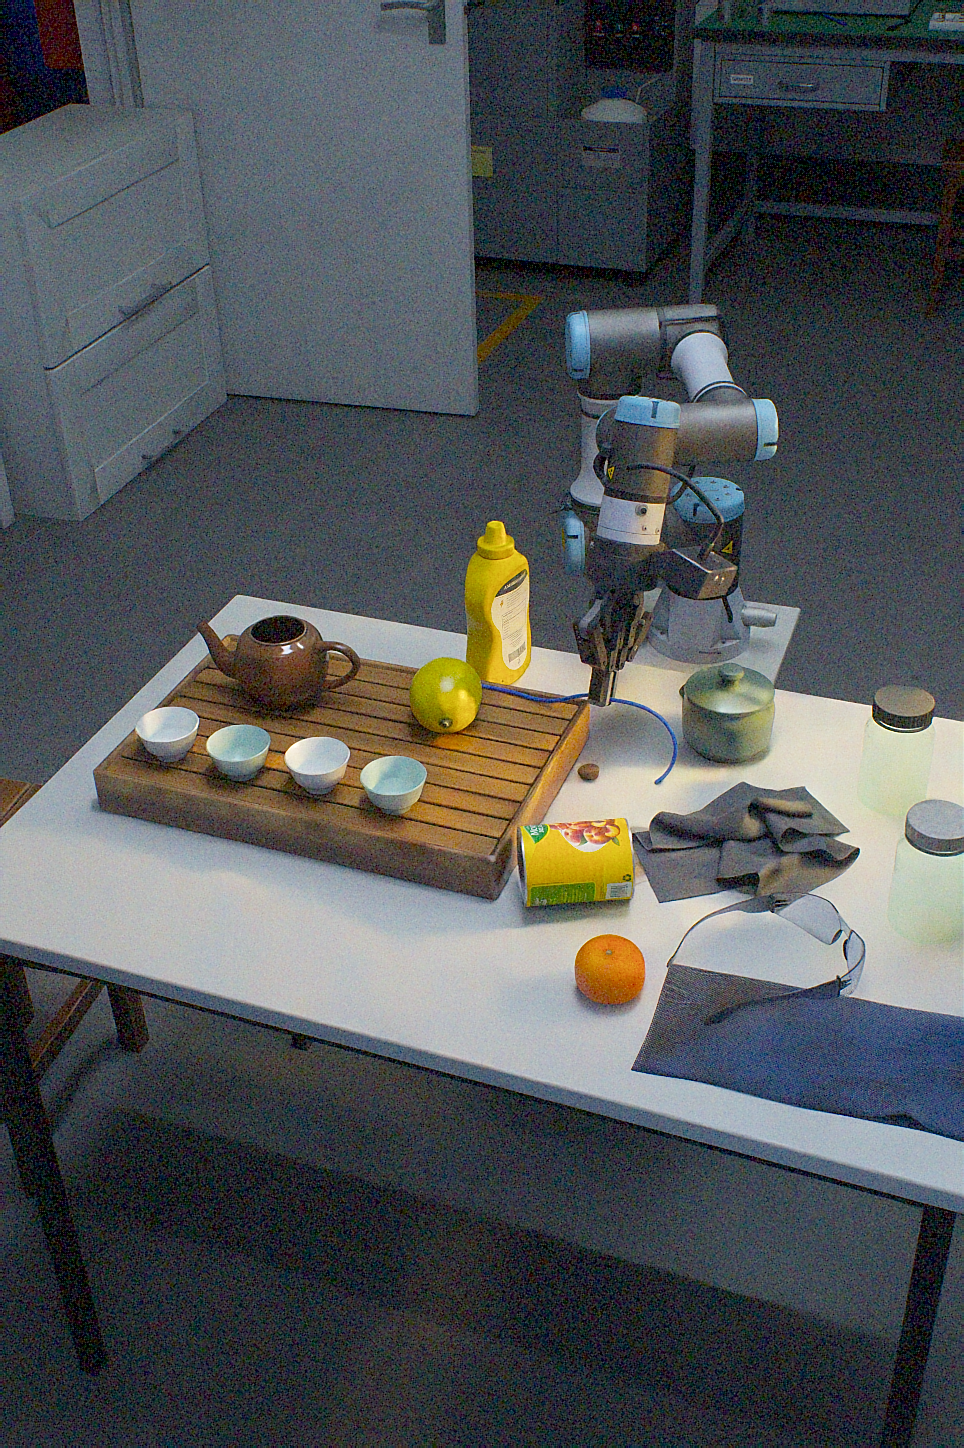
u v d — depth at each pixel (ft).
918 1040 4.462
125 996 7.673
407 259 13.470
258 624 5.662
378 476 13.199
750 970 4.732
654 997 4.652
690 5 16.266
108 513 12.798
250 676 5.555
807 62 14.546
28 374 12.077
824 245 17.622
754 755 5.589
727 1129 4.239
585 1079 4.399
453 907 5.008
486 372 14.962
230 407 14.478
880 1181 4.121
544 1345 6.488
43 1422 6.286
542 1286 6.717
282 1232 6.986
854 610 11.175
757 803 5.205
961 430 13.554
